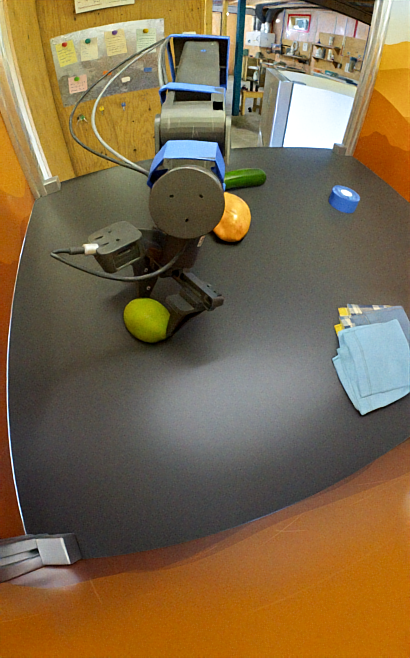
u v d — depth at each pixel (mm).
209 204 203
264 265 470
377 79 506
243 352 383
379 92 533
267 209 562
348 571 83
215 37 234
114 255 241
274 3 2651
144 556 220
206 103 200
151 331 346
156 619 83
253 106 3442
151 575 157
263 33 3853
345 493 223
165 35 802
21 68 446
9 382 347
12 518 229
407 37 302
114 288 439
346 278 462
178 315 313
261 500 282
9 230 444
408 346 358
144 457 307
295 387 357
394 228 563
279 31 3760
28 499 263
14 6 238
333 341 394
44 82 721
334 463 302
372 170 741
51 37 599
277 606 76
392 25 307
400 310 407
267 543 173
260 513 273
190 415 337
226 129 218
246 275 457
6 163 427
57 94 893
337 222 552
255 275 457
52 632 61
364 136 697
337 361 373
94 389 350
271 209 562
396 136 577
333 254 494
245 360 377
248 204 569
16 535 217
